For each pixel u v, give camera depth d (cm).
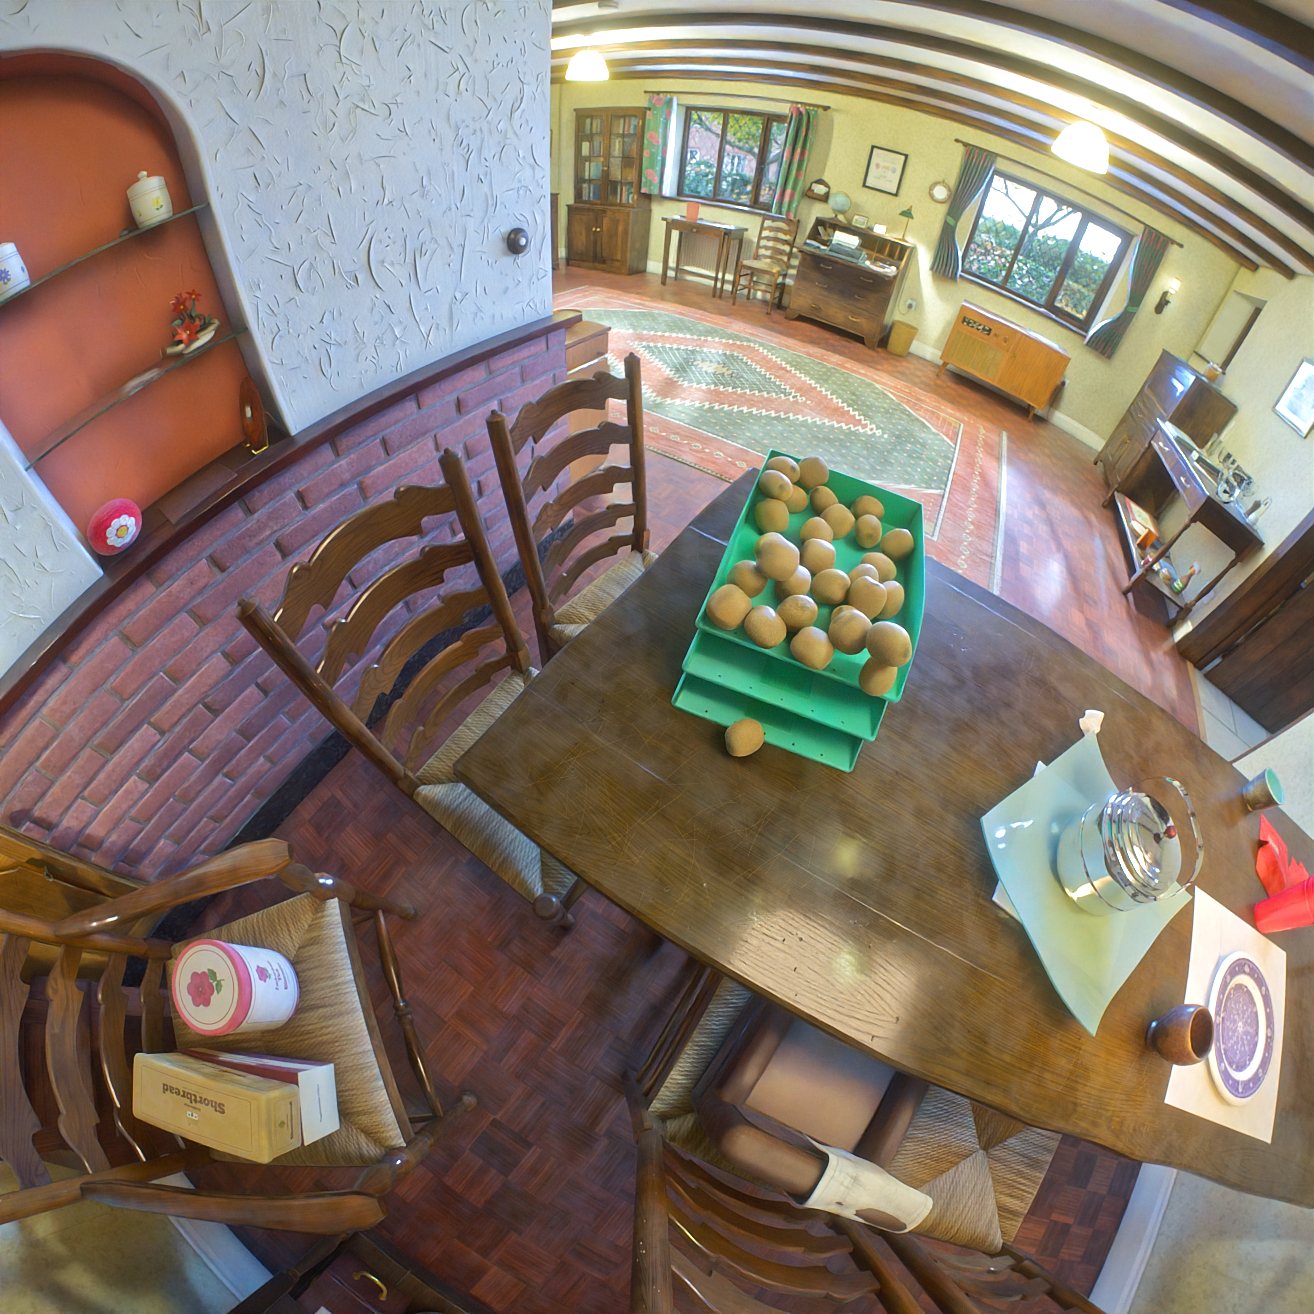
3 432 31.5
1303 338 99.8
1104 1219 50.8
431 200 69.4
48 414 39.1
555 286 420.8
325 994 60.5
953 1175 47.2
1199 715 163.2
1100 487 289.7
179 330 49.3
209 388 64.0
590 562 114.7
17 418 34.4
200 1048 46.3
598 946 108.8
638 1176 38.9
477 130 64.8
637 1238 27.0
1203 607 176.8
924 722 65.0
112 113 20.6
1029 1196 41.0
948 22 81.9
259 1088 38.3
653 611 73.2
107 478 54.0
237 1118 33.2
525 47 55.9
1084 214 224.2
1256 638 145.3
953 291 332.2
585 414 175.8
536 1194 71.0
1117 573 222.1
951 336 331.1
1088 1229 50.3
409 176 62.3
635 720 62.4
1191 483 164.0
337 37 32.8
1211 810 56.4
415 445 102.8
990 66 99.0
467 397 107.5
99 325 39.9
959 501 236.8
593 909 114.2
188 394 60.9
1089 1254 44.8
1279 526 124.2
